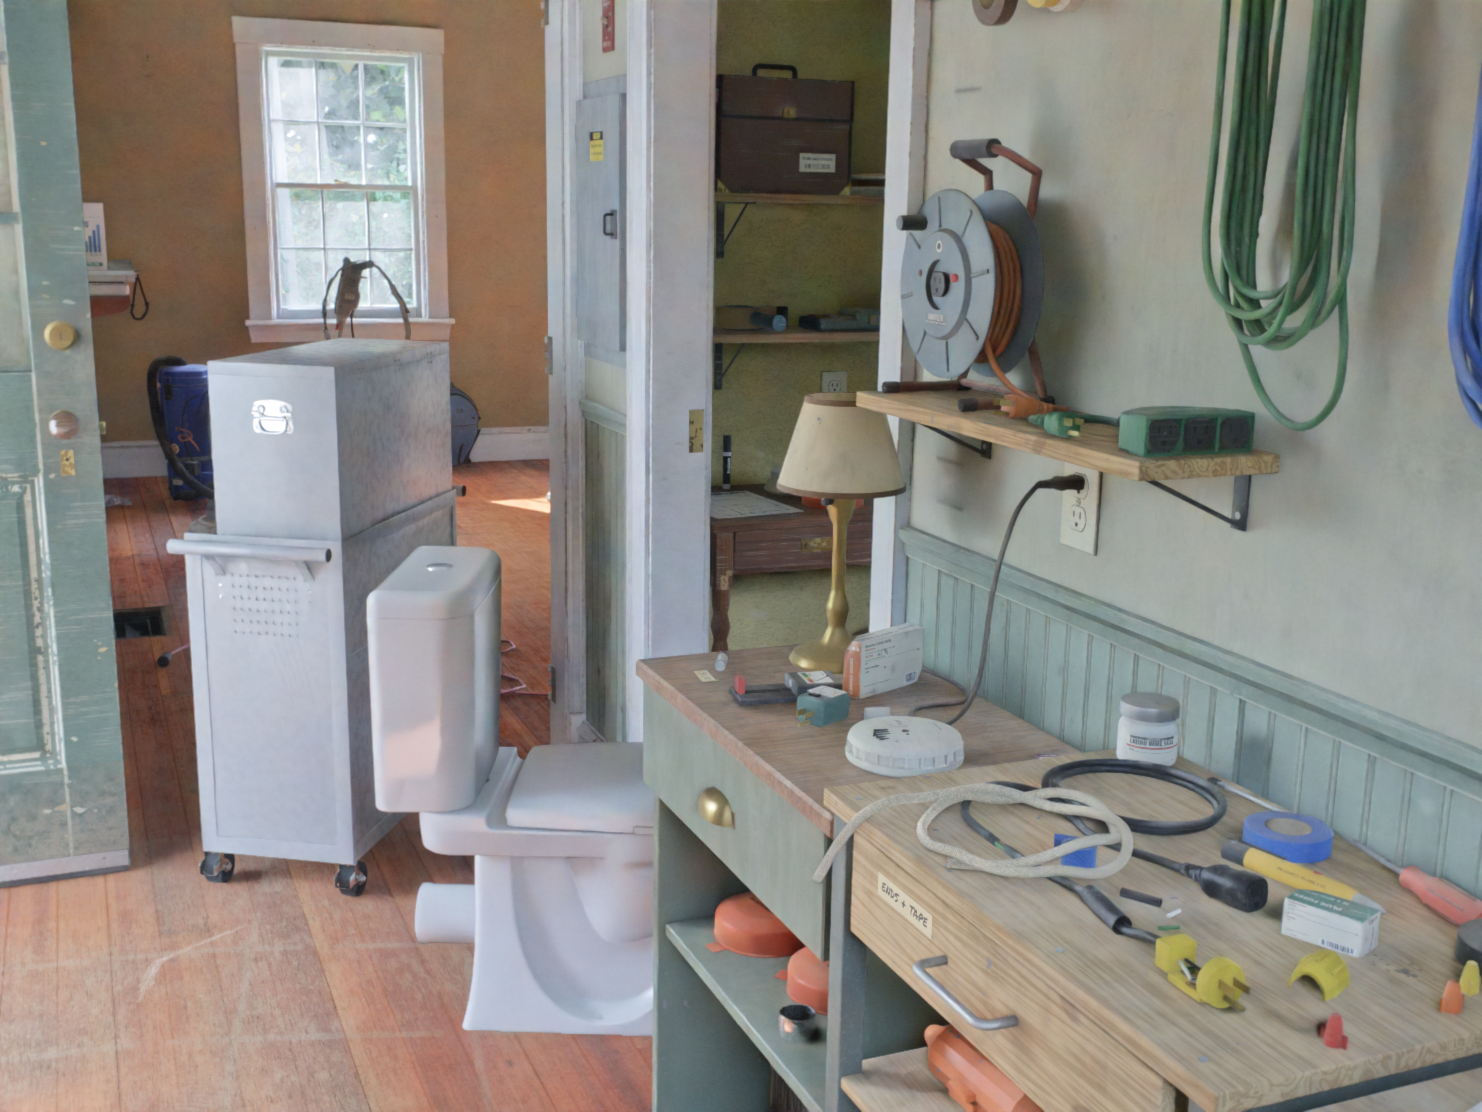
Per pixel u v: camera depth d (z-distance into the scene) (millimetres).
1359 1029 1110
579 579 3762
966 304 1849
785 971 2087
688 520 3330
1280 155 1528
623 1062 2660
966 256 1843
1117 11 1745
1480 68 1309
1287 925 1248
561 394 3682
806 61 3730
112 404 7971
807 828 1671
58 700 3249
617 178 3255
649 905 2643
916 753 1715
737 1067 2323
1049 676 1955
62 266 3081
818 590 4039
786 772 1733
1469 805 1369
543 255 8658
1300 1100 1067
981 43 2003
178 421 7379
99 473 3185
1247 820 1434
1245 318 1471
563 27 3489
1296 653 1554
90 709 3273
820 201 3580
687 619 3377
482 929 2738
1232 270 1499
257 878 3352
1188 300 1667
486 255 8538
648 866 2612
